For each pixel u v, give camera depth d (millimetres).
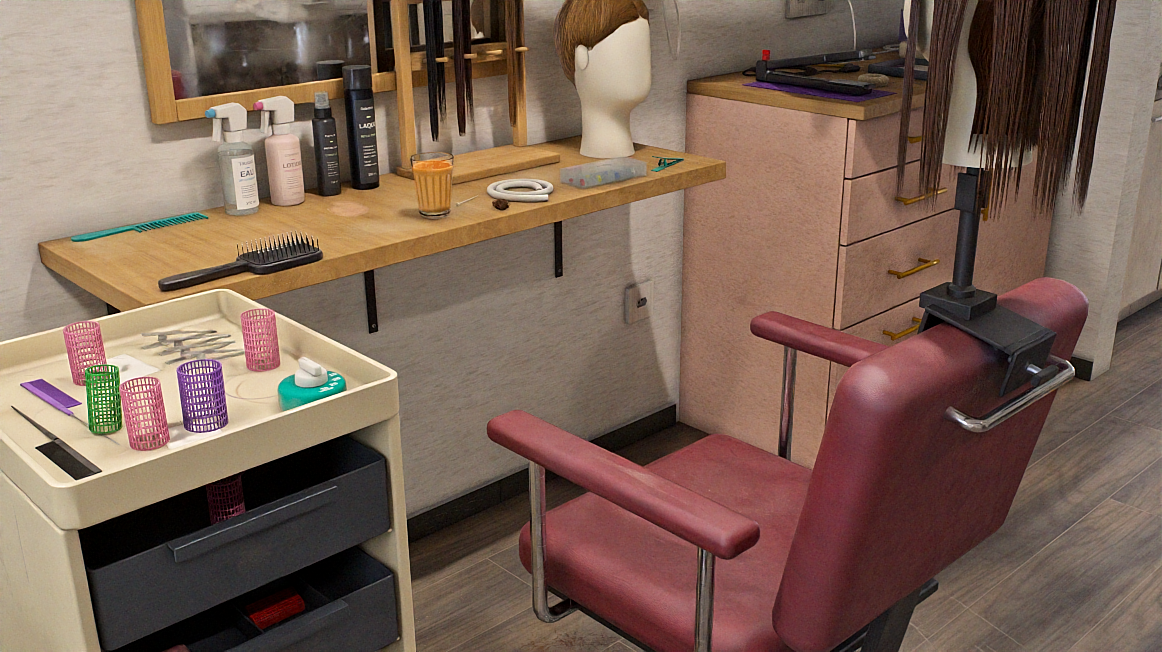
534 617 2267
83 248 1796
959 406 1262
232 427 1186
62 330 1359
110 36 1823
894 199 2636
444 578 2398
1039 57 1171
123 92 1860
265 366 1320
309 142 2113
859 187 2524
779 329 1863
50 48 1767
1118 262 3225
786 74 2681
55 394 1263
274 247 1740
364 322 2301
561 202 2034
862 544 1258
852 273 2594
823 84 2594
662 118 2741
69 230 1857
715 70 2827
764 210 2690
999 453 1433
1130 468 2817
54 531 1032
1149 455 2880
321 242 1815
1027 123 1205
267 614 1361
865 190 2544
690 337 2974
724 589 1529
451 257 2410
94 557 1233
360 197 2073
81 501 1012
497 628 2235
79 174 1845
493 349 2559
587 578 1599
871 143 2512
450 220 1927
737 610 1484
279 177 2002
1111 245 3167
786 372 1896
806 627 1320
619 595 1556
